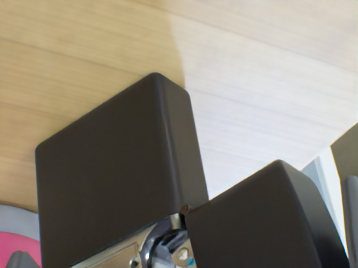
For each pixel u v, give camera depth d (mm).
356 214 131
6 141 187
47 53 165
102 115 177
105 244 162
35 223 212
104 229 164
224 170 211
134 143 168
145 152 165
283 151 208
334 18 168
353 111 197
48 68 169
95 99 179
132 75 175
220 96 185
